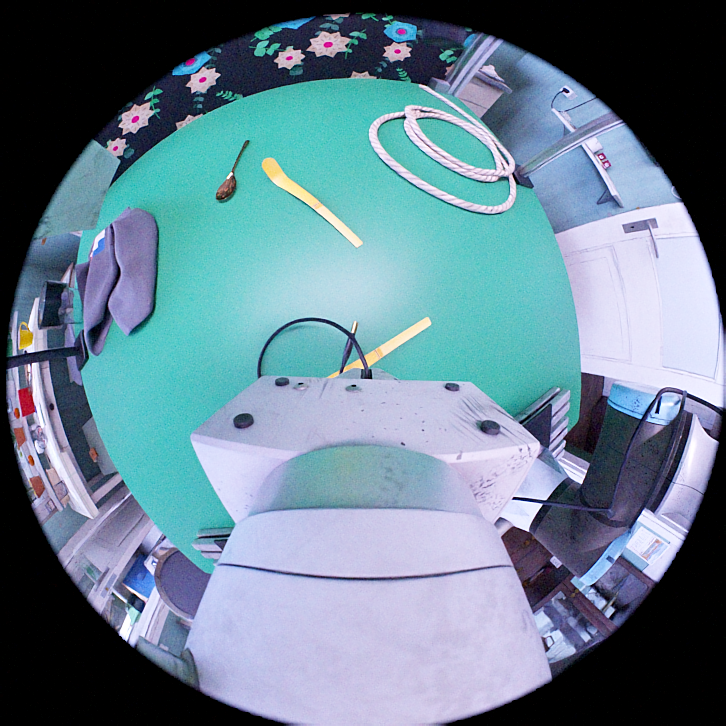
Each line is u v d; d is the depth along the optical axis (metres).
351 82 0.120
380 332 0.214
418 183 0.184
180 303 0.169
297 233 0.183
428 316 0.220
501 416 0.058
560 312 0.263
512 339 0.246
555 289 0.254
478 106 0.251
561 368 0.281
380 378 0.130
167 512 0.196
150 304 0.150
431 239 0.207
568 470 0.952
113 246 0.088
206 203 0.150
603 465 0.085
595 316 0.556
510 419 0.055
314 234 0.186
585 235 0.391
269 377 0.086
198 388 0.188
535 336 0.255
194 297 0.172
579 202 0.399
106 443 0.155
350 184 0.180
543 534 0.125
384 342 0.216
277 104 0.119
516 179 0.203
